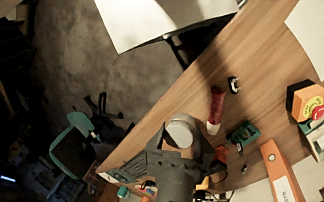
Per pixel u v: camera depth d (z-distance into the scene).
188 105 0.311
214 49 0.224
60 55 1.276
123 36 0.299
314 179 0.211
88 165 0.910
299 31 0.136
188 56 0.931
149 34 0.281
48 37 1.175
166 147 0.426
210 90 0.273
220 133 0.330
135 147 0.482
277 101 0.230
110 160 0.644
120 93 1.319
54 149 0.671
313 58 0.145
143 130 0.409
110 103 1.447
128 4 0.250
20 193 1.616
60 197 4.120
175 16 0.243
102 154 2.379
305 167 0.271
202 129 0.340
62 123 2.266
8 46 1.596
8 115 3.278
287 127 0.252
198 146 0.210
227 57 0.224
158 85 1.143
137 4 0.246
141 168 0.536
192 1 0.216
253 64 0.212
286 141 0.275
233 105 0.275
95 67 1.227
